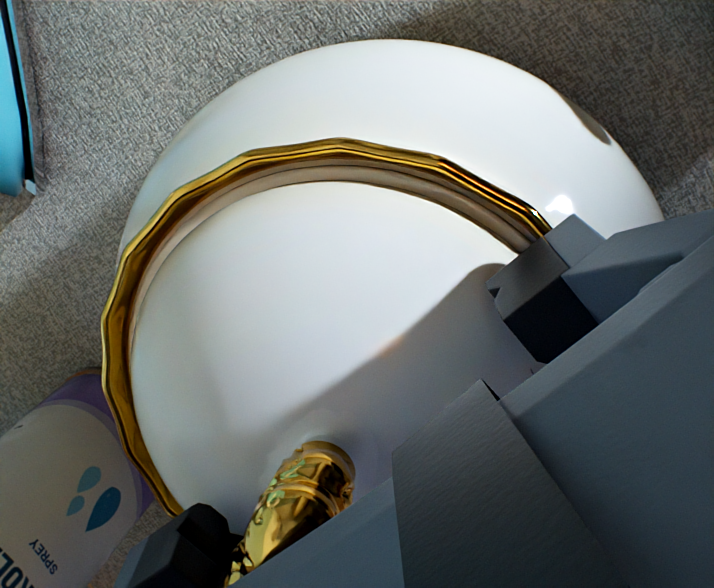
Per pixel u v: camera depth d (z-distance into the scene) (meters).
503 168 0.108
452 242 0.099
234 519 0.110
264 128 0.116
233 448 0.103
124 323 0.126
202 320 0.104
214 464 0.106
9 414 0.272
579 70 0.181
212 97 0.206
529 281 0.084
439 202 0.104
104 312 0.122
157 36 0.203
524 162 0.109
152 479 0.134
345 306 0.097
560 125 0.115
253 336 0.100
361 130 0.110
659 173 0.185
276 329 0.098
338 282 0.097
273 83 0.122
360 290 0.097
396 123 0.110
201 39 0.201
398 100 0.112
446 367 0.096
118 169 0.222
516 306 0.081
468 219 0.103
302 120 0.113
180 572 0.093
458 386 0.096
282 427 0.099
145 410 0.115
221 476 0.106
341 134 0.110
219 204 0.113
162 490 0.135
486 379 0.097
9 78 0.207
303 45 0.195
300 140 0.112
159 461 0.117
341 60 0.120
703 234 0.060
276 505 0.078
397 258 0.098
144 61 0.207
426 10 0.184
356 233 0.099
